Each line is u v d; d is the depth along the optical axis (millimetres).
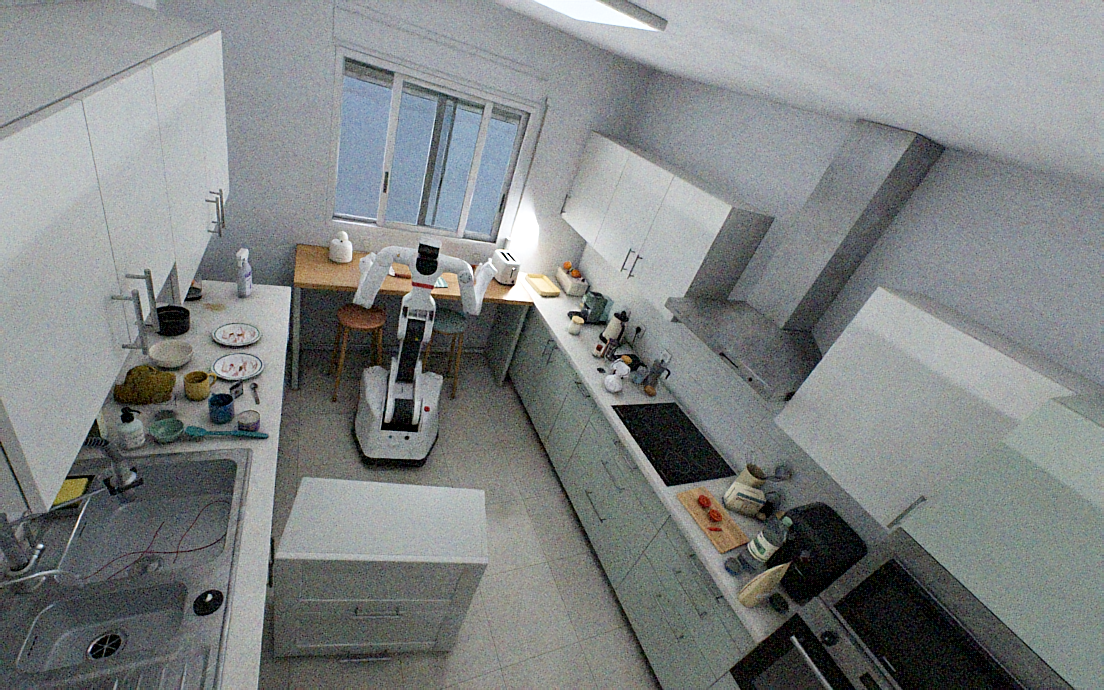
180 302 1447
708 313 2267
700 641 2009
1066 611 1063
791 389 1923
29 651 1105
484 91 2958
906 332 1565
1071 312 1456
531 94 3071
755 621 1762
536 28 2856
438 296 3117
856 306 2024
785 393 1905
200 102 1596
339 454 2867
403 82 2775
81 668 1084
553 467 3345
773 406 2353
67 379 763
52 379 717
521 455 3346
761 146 2478
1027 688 1114
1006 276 1594
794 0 744
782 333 2070
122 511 1569
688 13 1112
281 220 2965
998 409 1352
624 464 2520
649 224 2761
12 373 617
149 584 1263
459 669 2098
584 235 3404
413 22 2605
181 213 1412
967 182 1697
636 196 2880
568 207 3628
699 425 2783
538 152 3340
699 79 2686
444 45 2719
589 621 2473
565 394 3109
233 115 2551
